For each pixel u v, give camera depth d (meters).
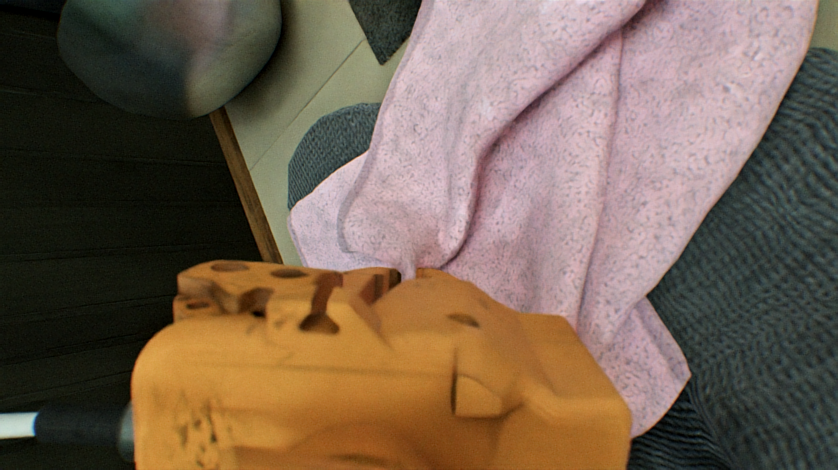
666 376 0.129
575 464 0.073
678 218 0.124
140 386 0.070
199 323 0.069
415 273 0.157
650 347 0.132
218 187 1.608
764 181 0.125
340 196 0.206
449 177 0.168
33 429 0.093
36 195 1.249
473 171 0.154
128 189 1.411
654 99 0.137
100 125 1.449
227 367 0.069
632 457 0.154
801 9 0.115
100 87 0.213
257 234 0.274
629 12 0.129
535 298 0.148
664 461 0.148
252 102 0.272
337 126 0.224
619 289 0.128
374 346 0.069
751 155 0.128
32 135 1.313
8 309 1.102
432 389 0.070
